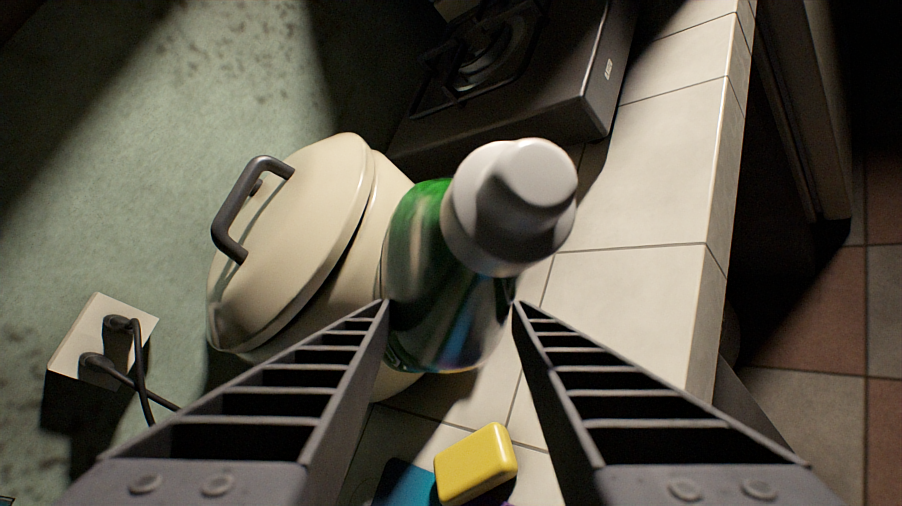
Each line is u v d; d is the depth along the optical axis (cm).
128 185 58.0
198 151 63.8
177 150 62.0
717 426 8.6
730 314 95.7
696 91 49.2
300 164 47.9
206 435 8.8
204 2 65.0
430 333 15.7
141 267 58.6
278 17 72.7
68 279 53.4
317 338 13.5
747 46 54.4
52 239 52.5
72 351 50.4
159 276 60.0
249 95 69.0
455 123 62.2
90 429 54.2
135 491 6.7
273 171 46.8
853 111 117.6
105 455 7.6
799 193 100.5
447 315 14.5
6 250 49.7
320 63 77.5
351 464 55.1
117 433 56.0
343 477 9.9
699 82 49.6
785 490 6.8
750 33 55.5
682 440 8.7
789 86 79.9
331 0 79.4
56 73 53.3
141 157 59.1
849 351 94.1
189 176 62.9
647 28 59.7
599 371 11.1
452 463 42.6
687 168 45.2
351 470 54.6
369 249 42.2
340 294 41.4
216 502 6.6
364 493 51.4
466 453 42.2
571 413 9.0
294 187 45.2
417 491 46.5
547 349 12.5
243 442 8.8
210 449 8.8
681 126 48.2
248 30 69.3
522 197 9.3
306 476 7.4
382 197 44.5
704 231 40.8
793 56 74.9
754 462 8.2
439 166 67.5
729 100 47.6
